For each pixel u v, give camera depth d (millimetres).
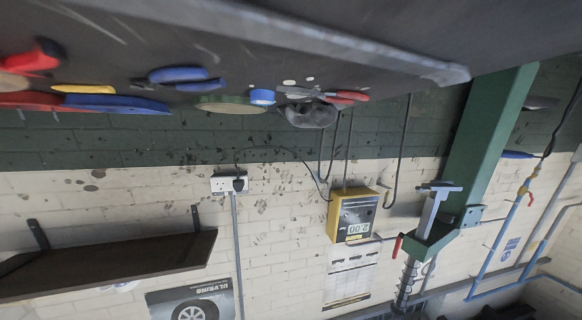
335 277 841
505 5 76
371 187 724
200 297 676
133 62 146
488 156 616
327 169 642
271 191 612
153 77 164
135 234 539
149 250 491
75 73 177
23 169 422
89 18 88
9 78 163
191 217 568
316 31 88
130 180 489
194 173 527
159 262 447
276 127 546
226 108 350
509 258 1272
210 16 75
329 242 762
